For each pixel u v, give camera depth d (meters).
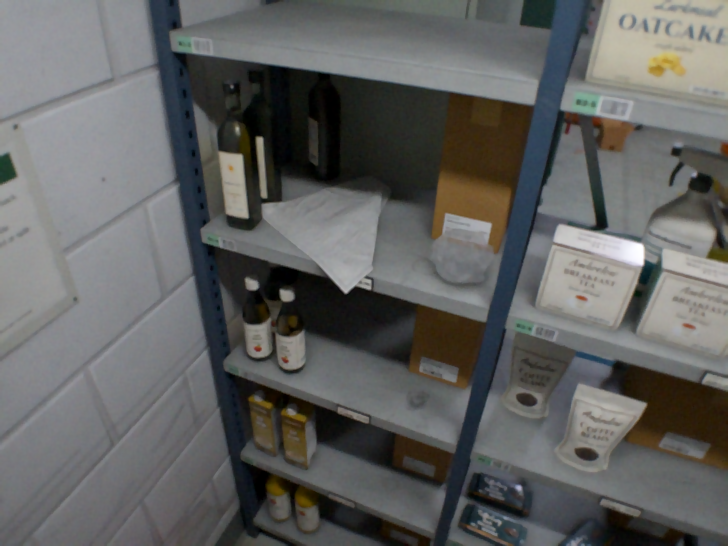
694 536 1.340
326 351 1.319
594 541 1.301
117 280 0.945
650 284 0.821
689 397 1.000
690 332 0.792
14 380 0.785
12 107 0.673
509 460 1.076
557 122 1.011
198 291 1.196
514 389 1.144
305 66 0.775
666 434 1.068
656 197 4.067
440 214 1.017
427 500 1.401
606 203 3.944
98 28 0.765
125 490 1.116
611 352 0.833
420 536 1.609
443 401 1.200
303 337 1.211
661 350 0.811
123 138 0.872
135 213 0.947
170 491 1.292
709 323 0.771
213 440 1.439
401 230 1.078
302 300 1.481
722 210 3.939
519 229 0.781
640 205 3.942
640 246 0.818
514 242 0.796
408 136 1.257
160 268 1.055
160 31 0.839
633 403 0.945
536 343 1.077
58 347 0.853
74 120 0.771
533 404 1.134
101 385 0.971
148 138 0.927
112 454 1.048
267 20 0.923
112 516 1.094
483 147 0.912
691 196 0.811
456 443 1.108
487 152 0.915
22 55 0.666
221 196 1.185
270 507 1.680
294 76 1.289
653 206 3.939
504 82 0.678
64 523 0.959
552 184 4.173
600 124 5.244
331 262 0.973
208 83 1.043
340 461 1.492
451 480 1.176
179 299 1.136
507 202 0.951
